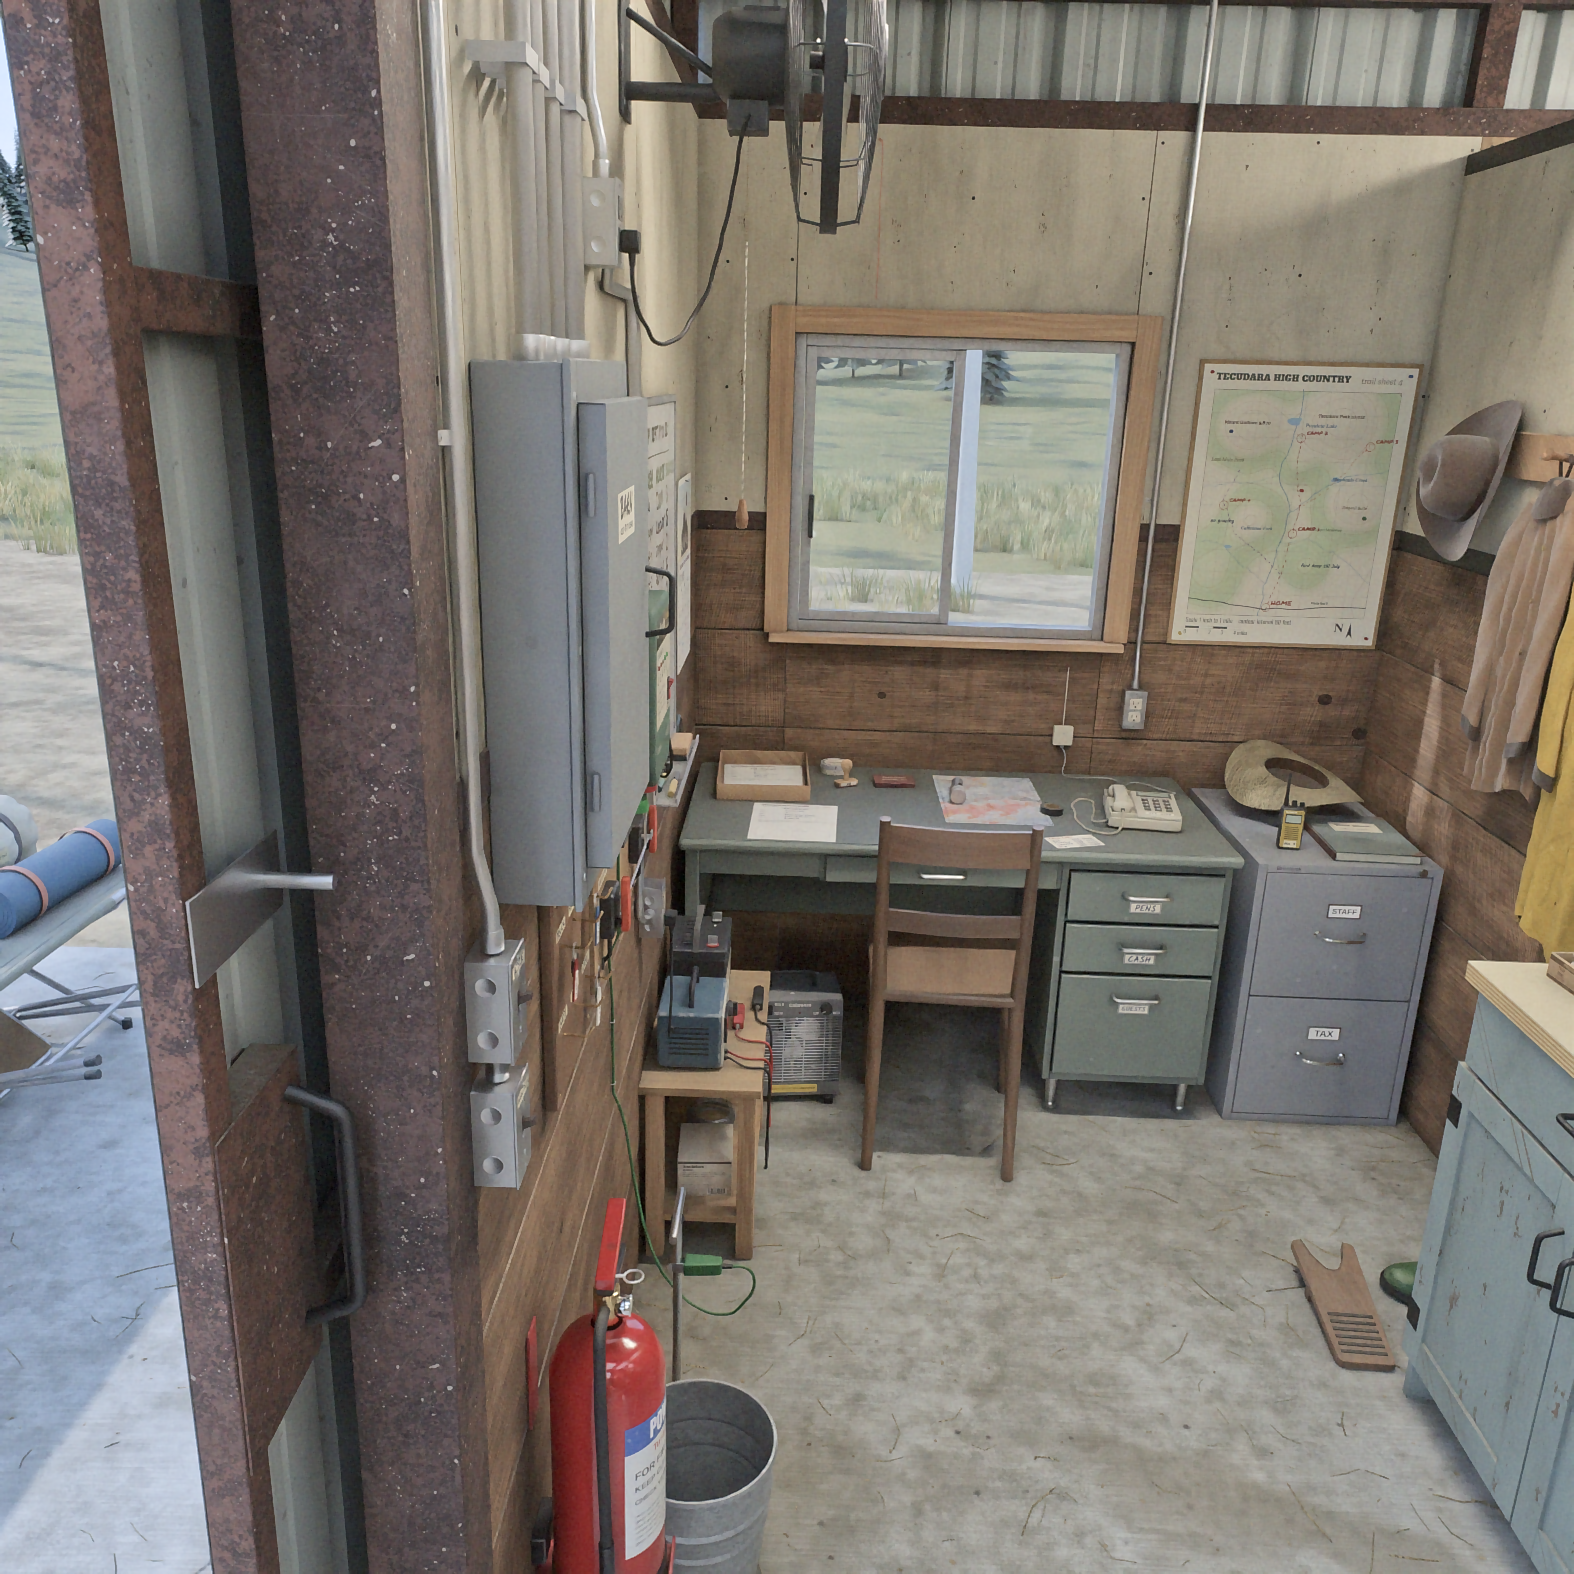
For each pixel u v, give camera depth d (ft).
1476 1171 7.425
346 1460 4.880
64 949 13.856
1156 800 11.261
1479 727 9.791
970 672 12.319
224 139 3.532
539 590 4.143
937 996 10.075
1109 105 10.856
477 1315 4.440
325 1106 3.786
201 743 3.516
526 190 3.979
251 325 3.420
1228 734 12.460
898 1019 12.873
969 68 10.979
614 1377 5.224
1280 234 11.130
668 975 10.534
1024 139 10.942
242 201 3.649
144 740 3.020
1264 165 10.973
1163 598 12.078
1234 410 11.538
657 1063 9.098
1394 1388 8.350
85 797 18.580
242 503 3.745
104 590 2.916
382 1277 4.087
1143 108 10.858
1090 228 11.139
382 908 3.708
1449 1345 7.676
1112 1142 10.910
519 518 4.076
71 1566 6.878
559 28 4.481
